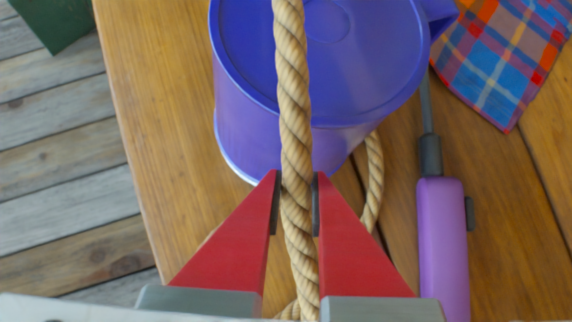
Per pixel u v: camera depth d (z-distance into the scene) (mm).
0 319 63
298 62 129
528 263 300
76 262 924
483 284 290
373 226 281
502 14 354
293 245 148
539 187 318
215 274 96
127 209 973
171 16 306
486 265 294
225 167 284
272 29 157
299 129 130
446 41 328
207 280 94
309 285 150
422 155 292
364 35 163
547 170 323
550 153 328
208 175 280
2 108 981
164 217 269
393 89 158
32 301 67
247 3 158
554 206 317
